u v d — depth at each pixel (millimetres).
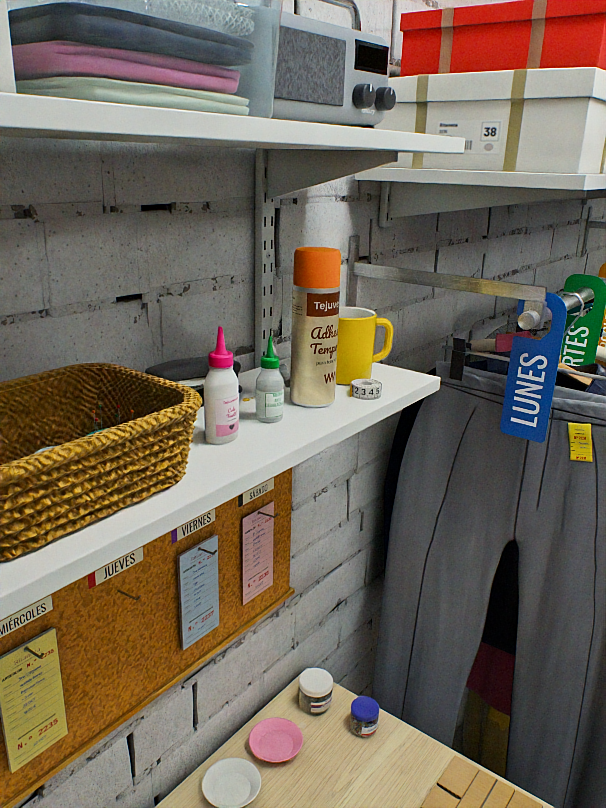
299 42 706
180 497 602
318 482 1225
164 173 787
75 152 693
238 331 956
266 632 1202
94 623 844
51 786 871
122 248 765
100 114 437
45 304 706
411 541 1283
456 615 1280
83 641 836
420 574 1288
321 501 1250
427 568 1277
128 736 988
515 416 1070
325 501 1261
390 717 1217
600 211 2284
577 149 880
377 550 1494
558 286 2104
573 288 1180
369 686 1639
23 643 758
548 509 1113
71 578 507
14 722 767
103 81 481
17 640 756
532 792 1257
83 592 817
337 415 806
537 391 1037
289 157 876
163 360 856
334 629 1415
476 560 1228
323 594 1340
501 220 1624
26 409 649
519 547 1171
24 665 760
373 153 801
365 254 1174
